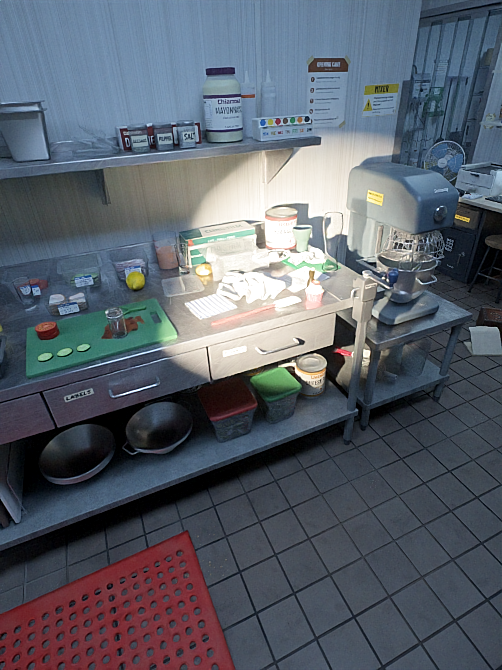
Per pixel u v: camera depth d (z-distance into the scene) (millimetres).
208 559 1582
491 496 1770
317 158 1982
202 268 1699
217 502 1796
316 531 1663
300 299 1472
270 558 1580
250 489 1847
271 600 1448
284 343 1457
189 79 1588
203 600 1447
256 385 1804
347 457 1982
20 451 1688
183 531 1690
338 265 1742
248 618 1406
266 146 1541
